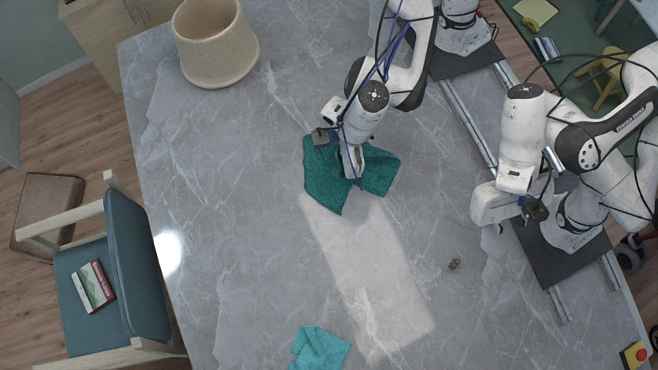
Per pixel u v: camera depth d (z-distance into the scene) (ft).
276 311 3.962
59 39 7.242
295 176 4.425
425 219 4.233
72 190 6.796
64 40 7.329
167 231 4.255
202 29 4.866
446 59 4.748
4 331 6.180
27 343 6.121
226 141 4.586
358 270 4.079
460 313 3.901
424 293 3.982
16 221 6.453
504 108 2.586
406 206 4.285
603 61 6.732
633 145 7.112
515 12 8.238
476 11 4.502
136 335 3.744
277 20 5.156
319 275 4.073
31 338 6.156
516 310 3.882
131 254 4.229
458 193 4.316
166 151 4.569
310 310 3.960
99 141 7.441
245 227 4.253
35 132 7.591
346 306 3.964
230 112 4.709
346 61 4.902
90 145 7.420
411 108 3.401
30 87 7.849
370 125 3.263
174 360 6.087
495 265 4.047
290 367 3.769
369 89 3.103
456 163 4.430
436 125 4.588
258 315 3.952
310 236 4.206
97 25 5.904
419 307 3.938
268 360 3.802
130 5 5.872
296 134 4.590
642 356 3.374
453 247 4.126
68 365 4.015
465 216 4.231
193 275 4.094
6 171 7.309
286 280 4.063
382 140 4.540
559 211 3.695
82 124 7.592
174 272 4.107
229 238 4.218
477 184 4.344
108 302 4.854
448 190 4.330
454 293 3.971
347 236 4.197
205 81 4.628
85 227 6.861
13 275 6.556
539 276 3.870
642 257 5.829
